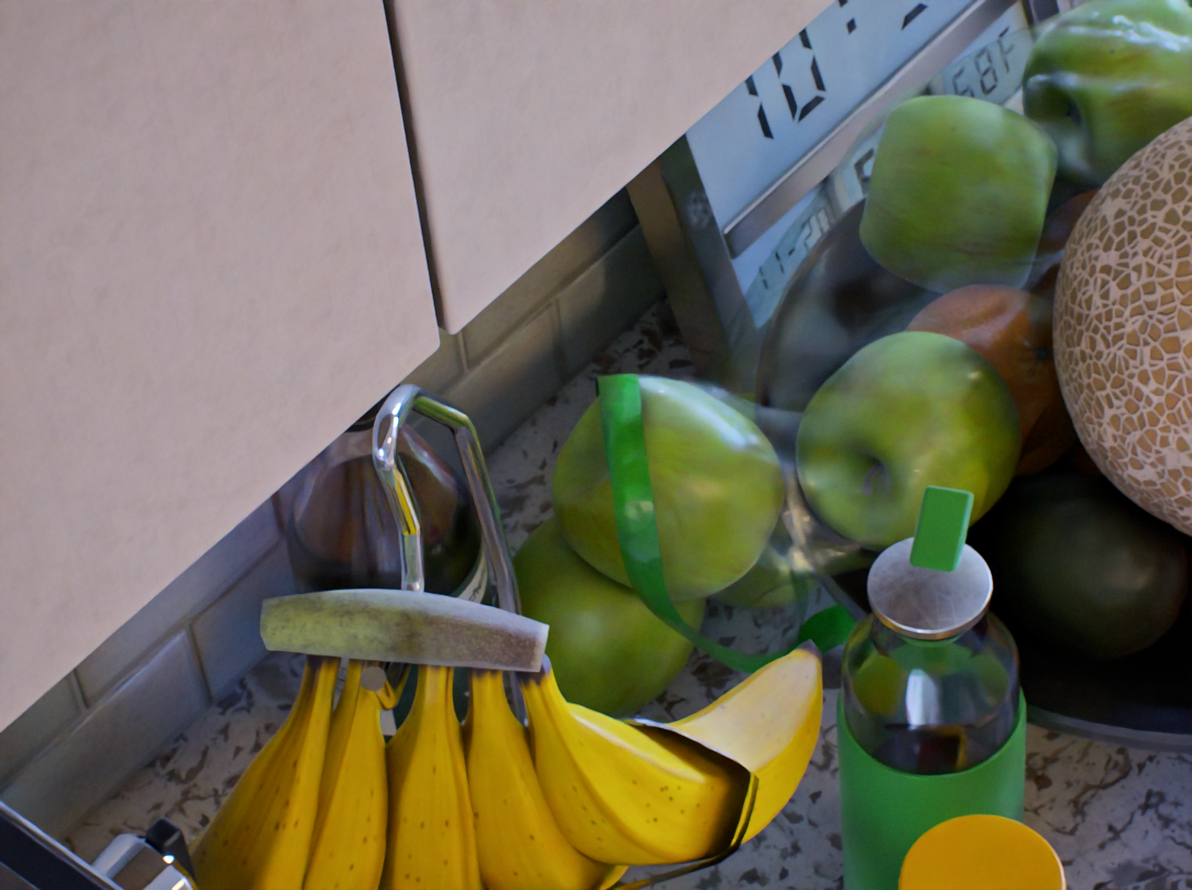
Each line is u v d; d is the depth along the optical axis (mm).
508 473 1351
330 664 934
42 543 607
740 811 1015
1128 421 1141
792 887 1209
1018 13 1412
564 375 1375
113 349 597
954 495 1062
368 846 949
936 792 1083
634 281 1381
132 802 1257
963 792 1086
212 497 642
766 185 1325
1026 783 1231
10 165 553
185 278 603
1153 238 1130
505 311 1314
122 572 630
